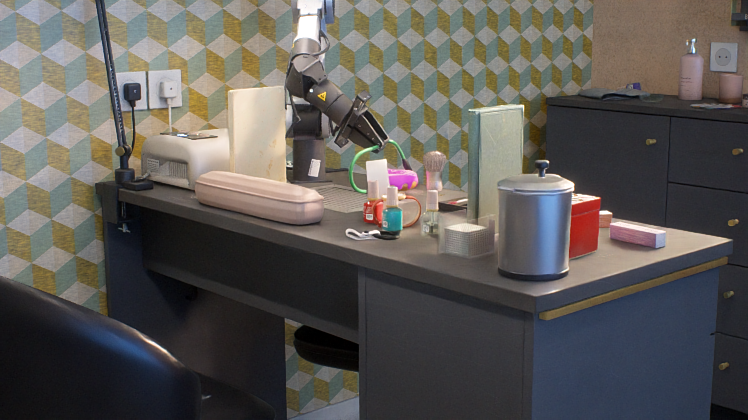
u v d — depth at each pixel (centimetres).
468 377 154.6
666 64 321.5
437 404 160.3
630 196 296.2
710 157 276.0
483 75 308.8
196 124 246.5
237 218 192.1
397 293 163.7
